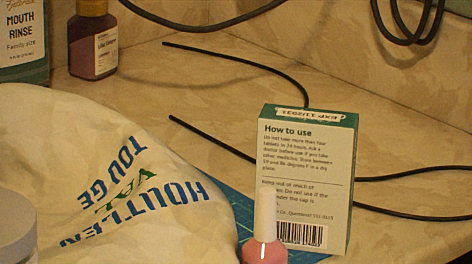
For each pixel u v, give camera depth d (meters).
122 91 1.294
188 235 0.995
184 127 1.225
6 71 1.242
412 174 1.154
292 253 1.021
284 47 1.380
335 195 0.999
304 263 1.008
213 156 1.173
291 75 1.343
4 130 1.073
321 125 0.979
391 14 1.260
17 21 1.229
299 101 1.286
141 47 1.398
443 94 1.240
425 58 1.244
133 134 1.059
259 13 1.197
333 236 1.014
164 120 1.238
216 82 1.321
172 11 1.420
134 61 1.363
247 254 0.969
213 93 1.297
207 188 1.033
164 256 0.980
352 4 1.293
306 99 1.279
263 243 0.965
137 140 1.054
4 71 1.241
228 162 1.164
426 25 1.232
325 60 1.341
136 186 1.031
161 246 0.985
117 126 1.067
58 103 1.077
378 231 1.062
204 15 1.454
